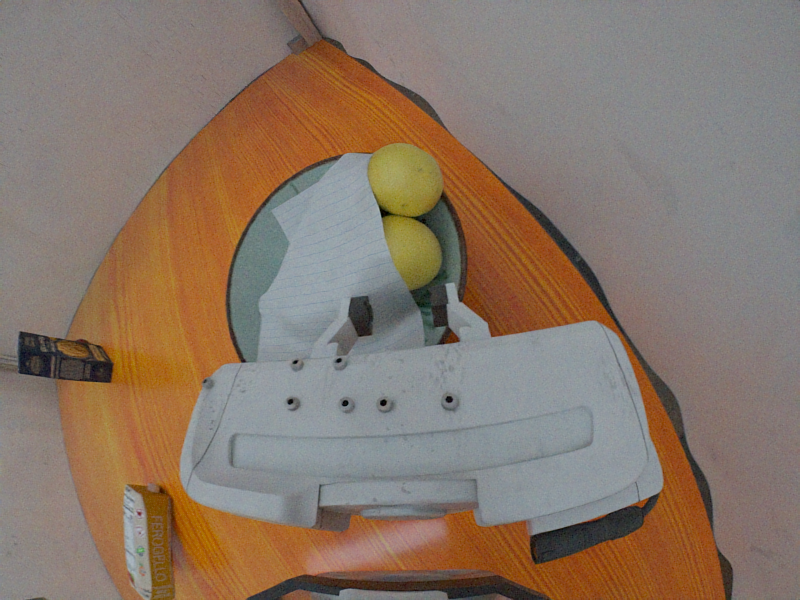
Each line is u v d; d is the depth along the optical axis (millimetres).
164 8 237
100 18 171
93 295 522
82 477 438
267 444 105
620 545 150
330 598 54
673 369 151
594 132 120
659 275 128
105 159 377
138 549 214
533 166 199
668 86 61
